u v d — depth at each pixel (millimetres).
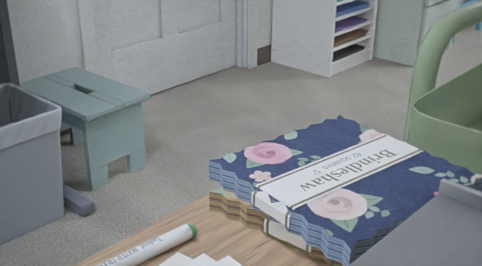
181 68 2760
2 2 1767
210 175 418
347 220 346
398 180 387
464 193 294
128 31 2498
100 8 2350
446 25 560
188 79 2813
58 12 2158
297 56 2975
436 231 274
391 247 263
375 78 2874
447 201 297
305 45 2921
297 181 385
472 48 3294
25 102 1794
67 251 1654
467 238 269
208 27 2809
